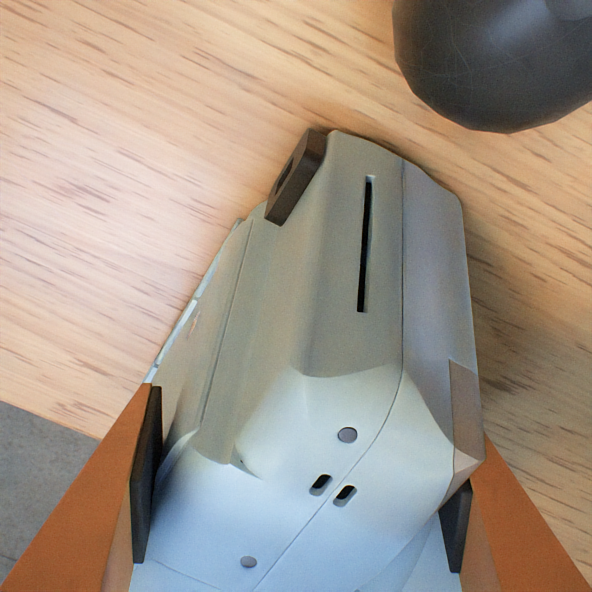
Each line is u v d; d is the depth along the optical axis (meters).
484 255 0.268
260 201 0.265
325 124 0.250
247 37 0.239
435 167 0.255
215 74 0.246
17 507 1.431
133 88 0.250
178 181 0.263
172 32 0.240
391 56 0.239
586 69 0.203
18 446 1.361
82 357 0.301
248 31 0.239
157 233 0.273
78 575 0.152
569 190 0.255
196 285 0.282
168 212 0.269
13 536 1.468
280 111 0.250
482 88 0.209
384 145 0.252
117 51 0.244
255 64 0.243
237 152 0.257
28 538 1.467
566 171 0.252
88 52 0.245
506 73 0.205
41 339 0.298
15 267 0.284
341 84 0.244
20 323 0.295
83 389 0.308
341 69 0.242
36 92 0.253
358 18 0.234
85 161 0.263
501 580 0.155
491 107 0.213
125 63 0.246
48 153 0.262
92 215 0.272
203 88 0.248
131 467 0.179
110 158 0.261
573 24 0.194
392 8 0.220
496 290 0.274
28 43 0.245
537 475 0.312
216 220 0.269
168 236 0.274
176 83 0.248
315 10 0.234
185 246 0.275
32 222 0.275
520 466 0.310
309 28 0.237
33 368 0.305
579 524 0.322
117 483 0.173
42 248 0.279
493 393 0.295
